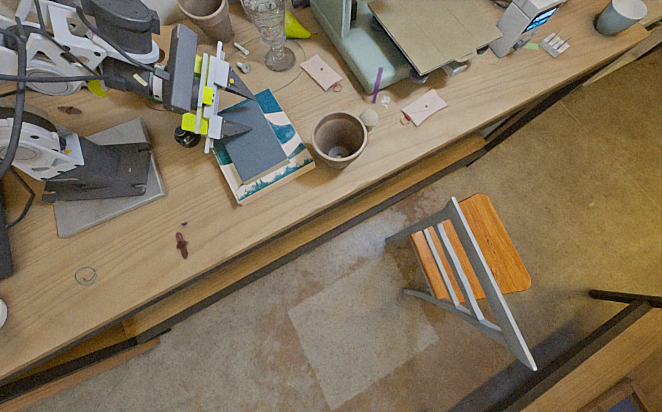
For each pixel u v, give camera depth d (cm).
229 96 56.4
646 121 163.4
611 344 100.7
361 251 135.1
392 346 122.0
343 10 48.6
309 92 57.1
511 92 58.3
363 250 135.3
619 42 63.5
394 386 117.1
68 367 75.7
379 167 52.0
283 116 51.6
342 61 60.0
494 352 122.1
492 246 91.2
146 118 54.3
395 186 123.1
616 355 99.5
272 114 51.8
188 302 105.8
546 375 97.8
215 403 113.8
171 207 48.6
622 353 99.8
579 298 130.2
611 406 92.1
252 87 57.2
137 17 28.2
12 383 63.1
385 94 57.4
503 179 149.2
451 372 119.2
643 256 137.3
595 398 95.1
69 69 28.4
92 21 29.7
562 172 151.3
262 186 47.2
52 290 43.8
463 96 57.7
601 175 151.3
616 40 63.7
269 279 130.0
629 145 157.8
